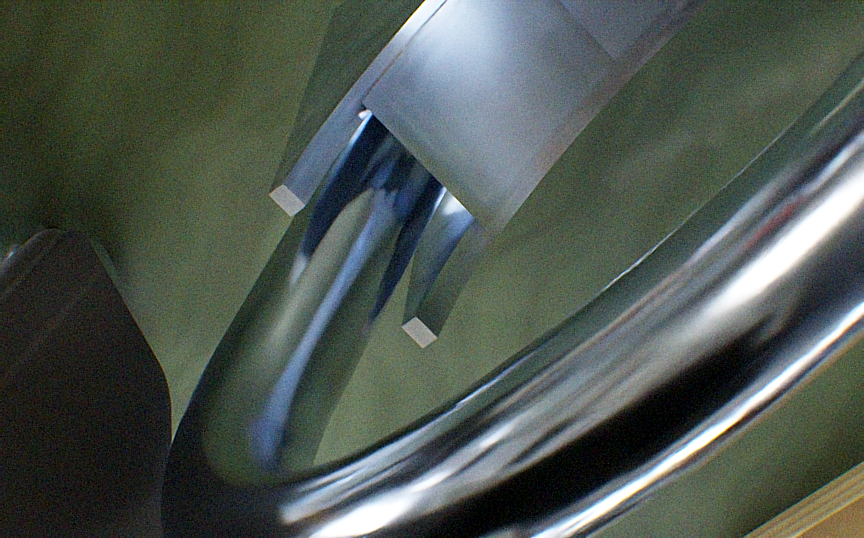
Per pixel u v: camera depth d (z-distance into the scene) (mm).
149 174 217
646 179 203
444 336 218
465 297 215
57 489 126
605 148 202
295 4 203
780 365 89
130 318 135
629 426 90
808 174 88
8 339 125
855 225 87
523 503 93
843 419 211
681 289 89
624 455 91
